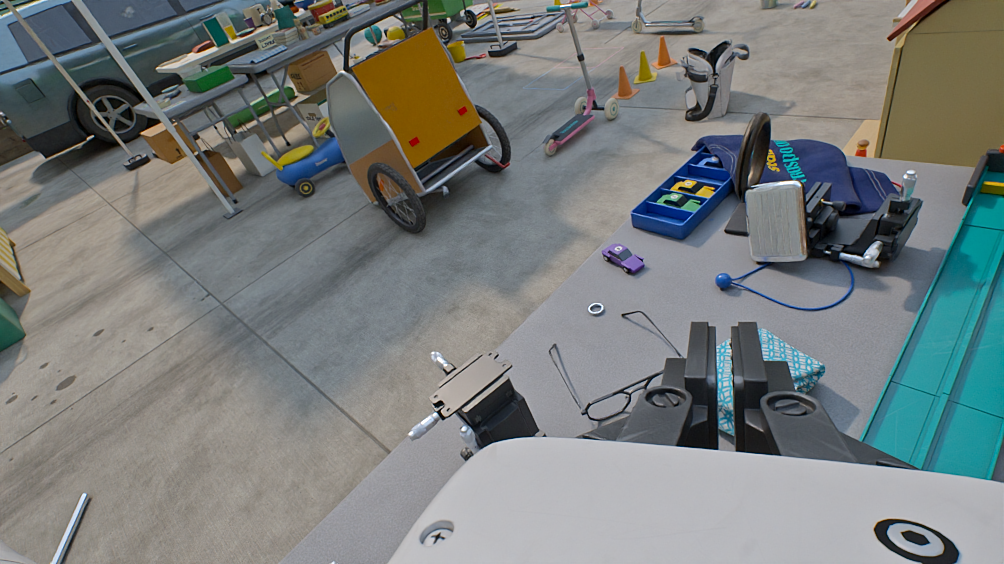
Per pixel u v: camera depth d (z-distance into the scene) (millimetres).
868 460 98
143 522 1632
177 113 3181
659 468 84
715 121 2623
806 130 2322
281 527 1476
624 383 627
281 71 7292
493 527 76
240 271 2804
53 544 1665
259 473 1655
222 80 3341
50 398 2346
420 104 2351
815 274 677
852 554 61
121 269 3294
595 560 65
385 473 623
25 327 3017
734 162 854
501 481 87
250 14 5347
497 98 3824
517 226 2374
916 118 817
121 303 2908
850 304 625
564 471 87
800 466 81
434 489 587
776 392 116
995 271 590
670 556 64
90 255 3652
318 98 4321
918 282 622
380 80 2230
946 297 590
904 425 494
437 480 595
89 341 2665
